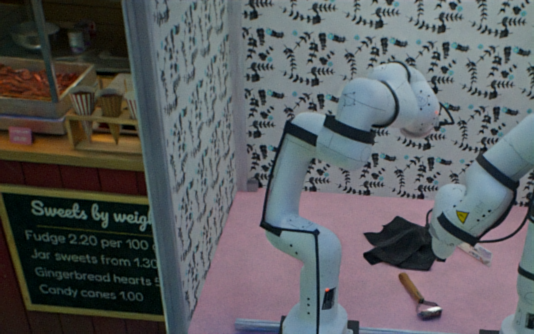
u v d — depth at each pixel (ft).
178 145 4.736
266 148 6.871
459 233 4.552
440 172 6.961
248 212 6.758
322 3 6.047
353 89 4.285
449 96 6.498
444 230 4.599
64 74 8.426
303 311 4.942
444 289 5.986
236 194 7.008
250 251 6.251
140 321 8.873
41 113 7.651
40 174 7.702
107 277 8.439
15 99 7.574
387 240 6.504
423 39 6.198
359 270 6.126
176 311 4.736
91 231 8.059
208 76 5.474
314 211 6.845
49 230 8.086
